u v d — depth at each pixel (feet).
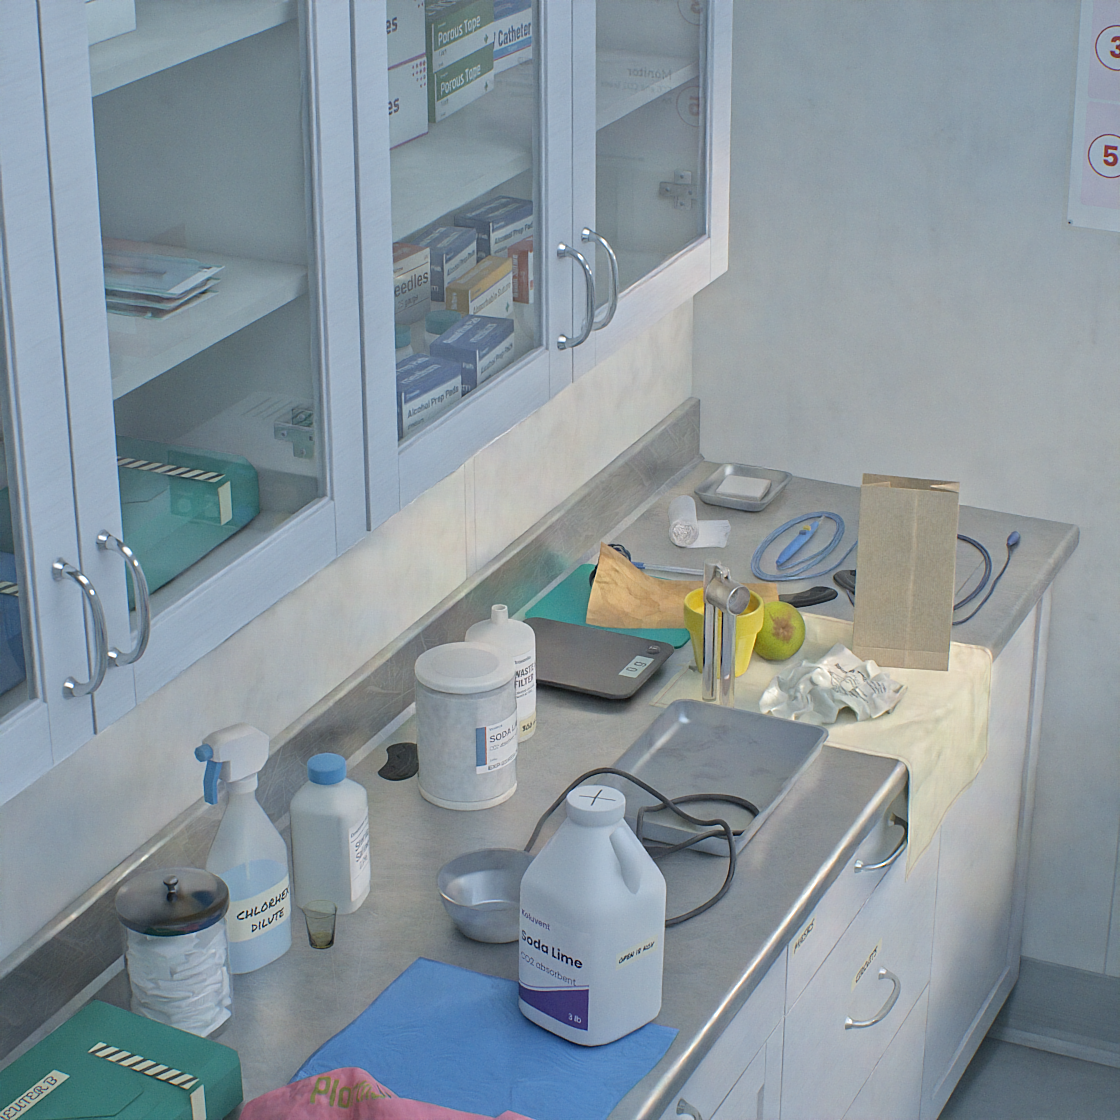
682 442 13.178
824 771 10.373
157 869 8.745
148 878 8.678
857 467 13.085
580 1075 8.488
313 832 9.276
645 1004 8.685
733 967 9.076
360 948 9.202
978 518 12.702
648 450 12.780
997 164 12.163
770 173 12.693
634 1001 8.635
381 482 8.104
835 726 10.717
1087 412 12.429
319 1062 8.560
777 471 13.095
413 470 8.290
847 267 12.701
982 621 11.632
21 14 6.024
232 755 8.756
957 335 12.579
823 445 13.124
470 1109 8.319
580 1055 8.592
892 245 12.553
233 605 7.411
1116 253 12.068
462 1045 8.649
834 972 10.441
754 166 12.717
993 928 13.083
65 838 8.767
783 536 12.514
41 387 6.373
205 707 9.469
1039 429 12.573
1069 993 13.670
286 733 9.987
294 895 9.464
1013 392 12.561
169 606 7.130
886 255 12.586
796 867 9.695
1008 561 12.204
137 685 7.017
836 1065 10.728
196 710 9.414
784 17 12.355
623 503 12.606
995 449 12.715
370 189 7.709
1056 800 13.290
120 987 8.971
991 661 11.375
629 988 8.594
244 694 9.713
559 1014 8.608
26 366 6.300
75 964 8.840
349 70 7.470
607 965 8.488
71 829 8.792
